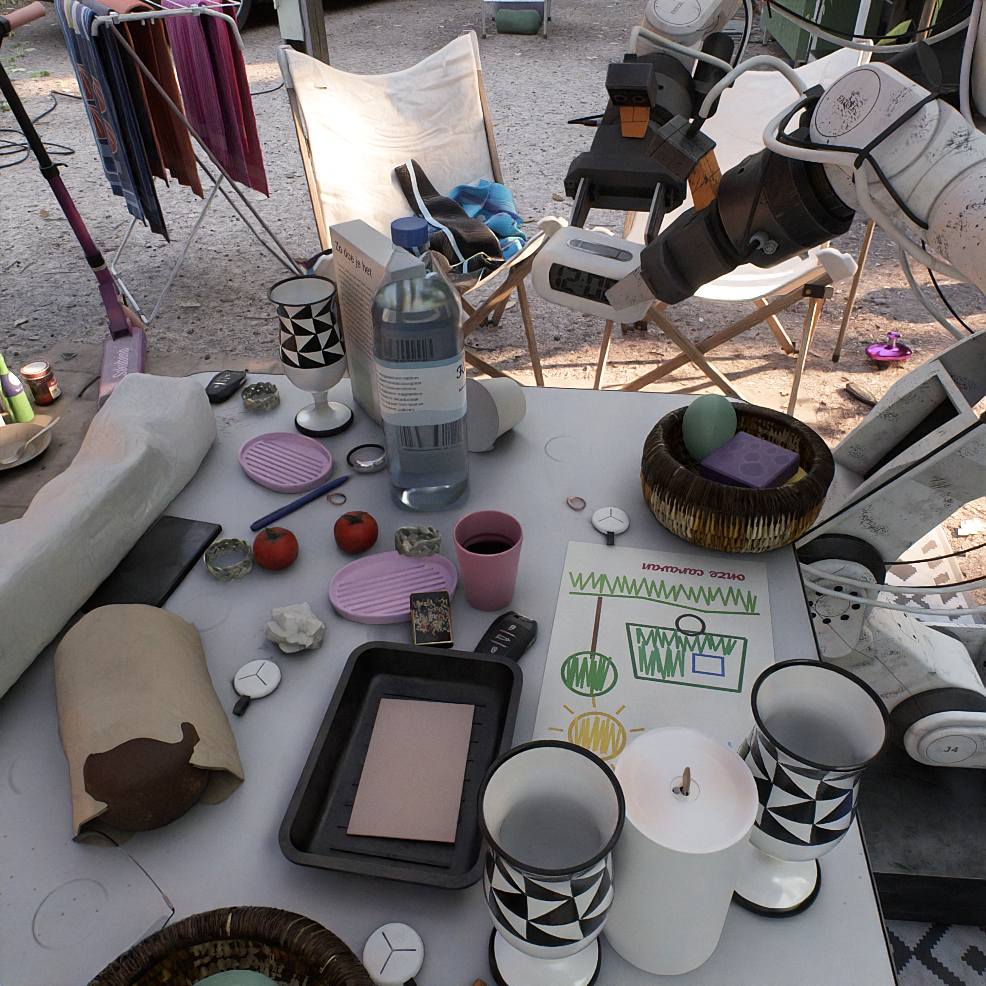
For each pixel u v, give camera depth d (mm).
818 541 1014
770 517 856
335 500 992
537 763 505
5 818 677
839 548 1009
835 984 570
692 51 862
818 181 625
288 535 891
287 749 723
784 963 581
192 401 1010
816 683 550
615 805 474
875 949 588
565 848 561
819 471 882
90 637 725
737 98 2343
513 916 487
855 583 987
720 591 862
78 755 652
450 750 714
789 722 579
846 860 638
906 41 5254
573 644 809
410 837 653
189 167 2705
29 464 2235
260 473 1025
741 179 663
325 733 695
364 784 690
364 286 984
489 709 751
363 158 2349
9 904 622
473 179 2406
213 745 675
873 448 1049
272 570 899
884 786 1254
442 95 2378
